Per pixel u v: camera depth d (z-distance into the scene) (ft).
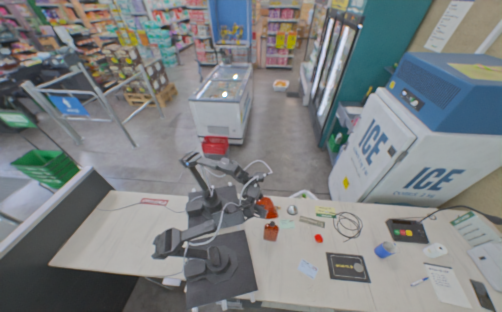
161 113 12.991
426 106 3.560
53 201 3.281
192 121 12.912
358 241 3.566
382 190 4.699
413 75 3.952
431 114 3.435
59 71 12.481
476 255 3.252
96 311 4.328
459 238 3.622
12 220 4.580
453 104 3.034
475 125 3.213
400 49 6.740
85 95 14.546
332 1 9.754
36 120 12.528
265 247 3.472
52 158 6.889
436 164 3.867
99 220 3.859
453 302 2.848
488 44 4.181
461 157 3.667
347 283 3.050
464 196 4.503
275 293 2.943
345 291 2.968
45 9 19.629
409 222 3.668
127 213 3.984
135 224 3.798
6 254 2.715
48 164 6.096
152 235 3.629
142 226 3.766
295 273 3.154
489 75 3.029
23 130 11.906
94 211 4.015
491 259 3.040
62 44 13.567
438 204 4.934
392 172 4.175
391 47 6.720
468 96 2.859
